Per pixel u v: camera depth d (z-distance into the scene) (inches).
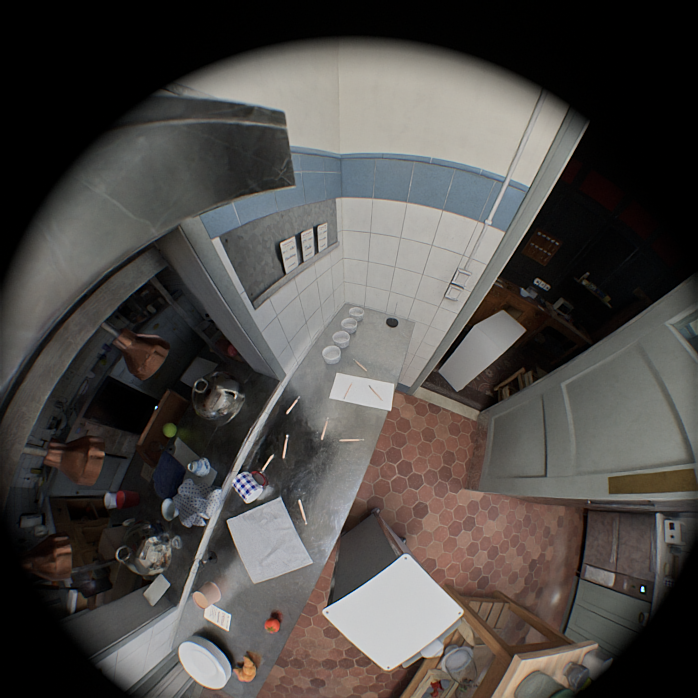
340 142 9.99
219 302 12.71
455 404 66.03
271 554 18.16
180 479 19.02
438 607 14.79
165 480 18.27
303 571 17.38
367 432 25.88
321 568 17.68
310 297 25.55
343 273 32.00
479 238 15.93
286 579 16.70
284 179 2.92
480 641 17.20
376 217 19.45
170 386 69.63
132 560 9.59
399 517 49.27
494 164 7.21
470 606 27.94
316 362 31.33
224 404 21.97
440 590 16.06
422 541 45.37
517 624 24.78
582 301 45.89
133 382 47.85
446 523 47.40
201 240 7.47
